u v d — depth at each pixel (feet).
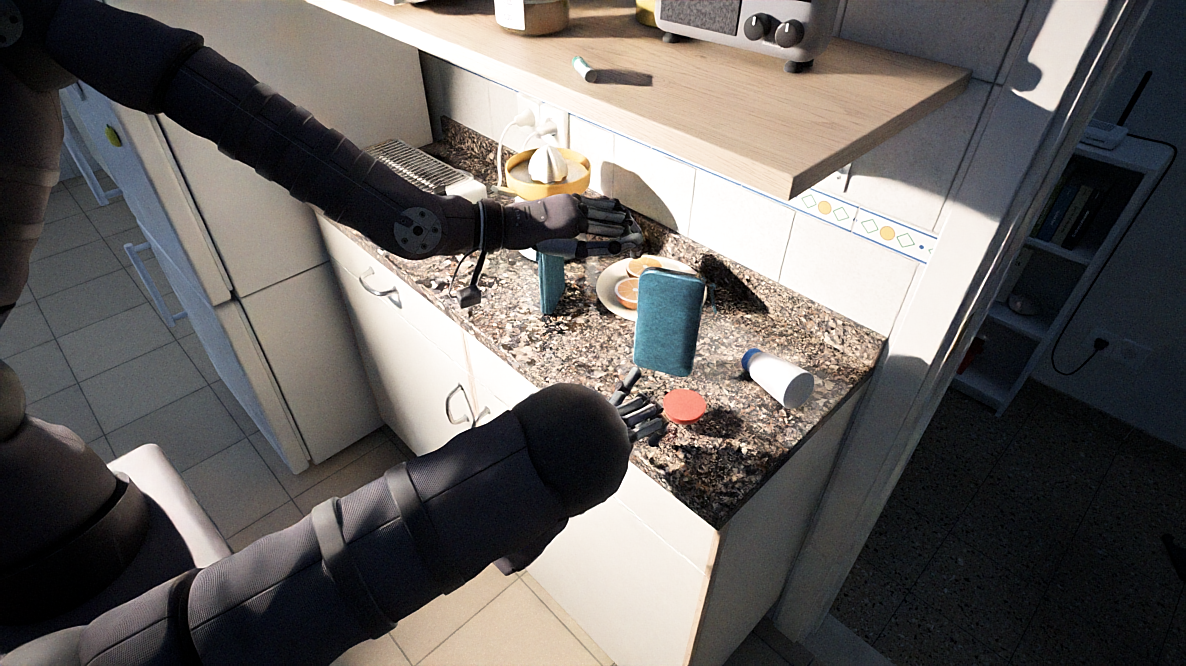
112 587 2.108
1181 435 6.363
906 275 3.025
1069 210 5.729
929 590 5.523
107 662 1.187
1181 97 5.233
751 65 2.464
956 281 2.833
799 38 2.256
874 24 2.618
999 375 7.206
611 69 2.429
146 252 9.440
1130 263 6.011
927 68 2.441
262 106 1.882
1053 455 6.626
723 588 3.439
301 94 4.567
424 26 2.846
